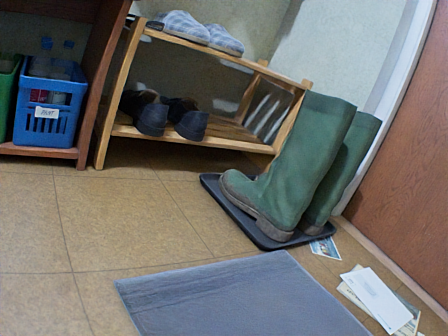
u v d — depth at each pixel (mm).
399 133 903
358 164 759
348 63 916
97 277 439
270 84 1196
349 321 544
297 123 697
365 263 819
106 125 680
